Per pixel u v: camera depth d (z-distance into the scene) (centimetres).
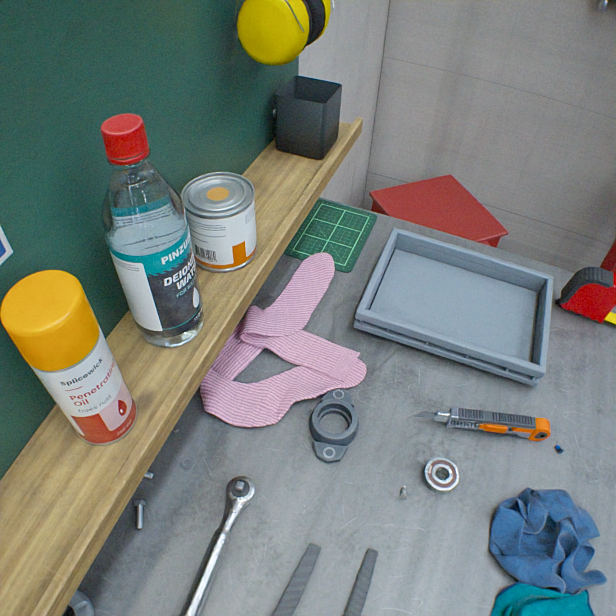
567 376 75.7
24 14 29.7
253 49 53.4
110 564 55.7
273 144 79.6
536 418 66.8
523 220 182.4
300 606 53.9
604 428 69.7
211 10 51.1
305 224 96.1
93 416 41.5
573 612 52.3
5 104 31.4
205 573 53.7
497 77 147.9
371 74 151.5
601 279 76.6
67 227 42.4
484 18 135.9
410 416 70.6
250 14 50.7
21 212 36.6
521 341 78.2
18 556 38.1
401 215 157.1
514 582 55.7
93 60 38.0
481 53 144.3
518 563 55.1
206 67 54.7
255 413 69.6
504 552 57.3
